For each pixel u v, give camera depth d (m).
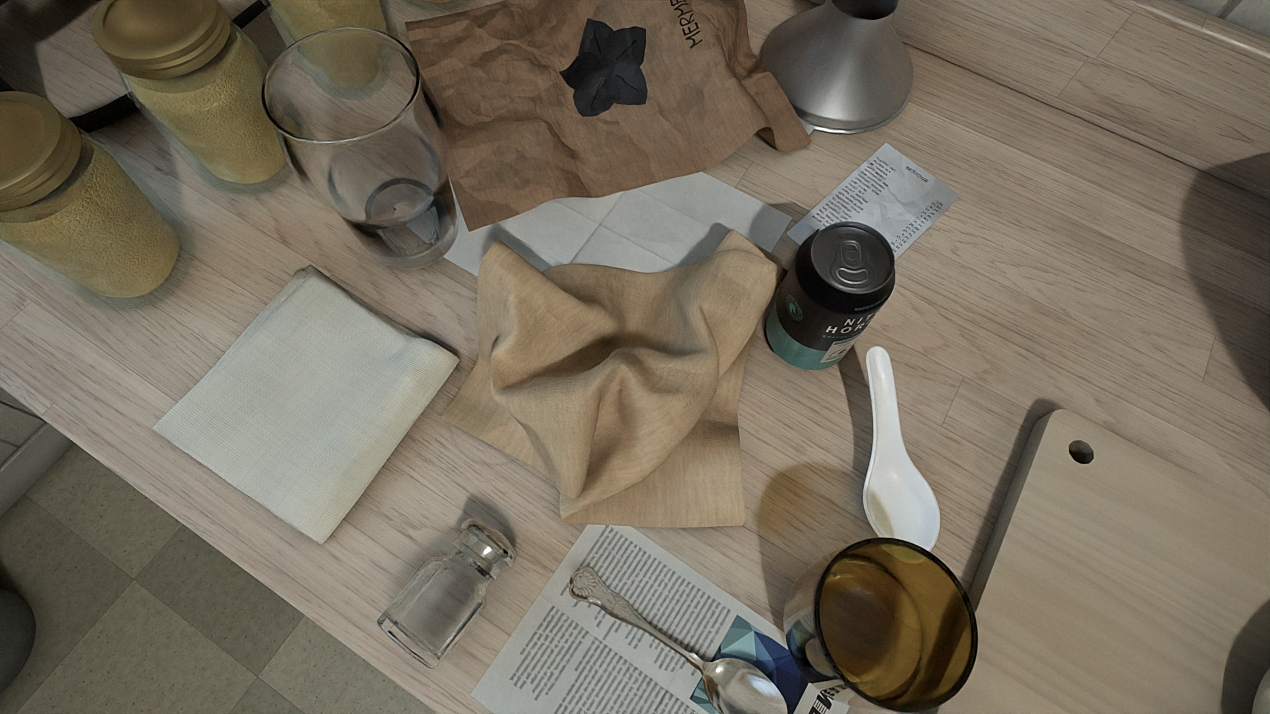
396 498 0.423
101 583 1.253
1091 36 0.508
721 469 0.408
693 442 0.420
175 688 1.187
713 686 0.383
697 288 0.429
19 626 1.182
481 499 0.424
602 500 0.424
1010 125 0.558
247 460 0.423
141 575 1.260
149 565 1.268
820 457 0.440
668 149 0.535
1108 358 0.474
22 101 0.383
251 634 1.224
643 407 0.390
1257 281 0.503
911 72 0.558
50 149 0.371
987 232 0.515
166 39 0.406
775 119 0.545
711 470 0.409
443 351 0.442
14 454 1.260
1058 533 0.404
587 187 0.516
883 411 0.416
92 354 0.457
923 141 0.549
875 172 0.535
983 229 0.516
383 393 0.430
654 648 0.392
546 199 0.501
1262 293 0.499
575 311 0.428
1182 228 0.521
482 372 0.456
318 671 1.203
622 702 0.380
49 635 1.216
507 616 0.397
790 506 0.427
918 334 0.478
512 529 0.417
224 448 0.427
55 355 0.456
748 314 0.428
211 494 0.421
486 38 0.571
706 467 0.410
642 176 0.523
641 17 0.538
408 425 0.431
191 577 1.261
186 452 0.428
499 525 0.418
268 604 1.245
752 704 0.371
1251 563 0.400
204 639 1.219
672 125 0.542
